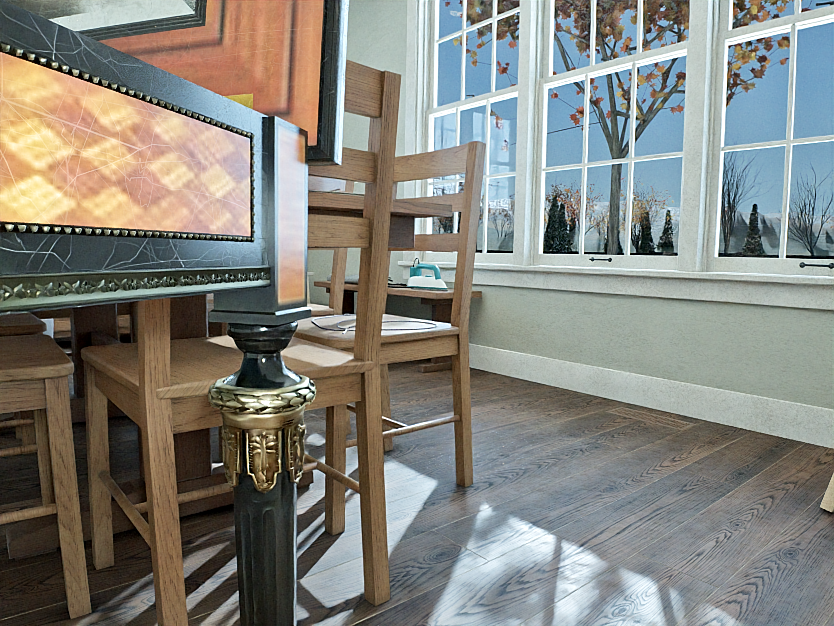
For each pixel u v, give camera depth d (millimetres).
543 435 2073
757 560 1200
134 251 234
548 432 2109
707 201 2291
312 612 1013
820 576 1130
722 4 2239
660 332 2438
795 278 1982
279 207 341
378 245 990
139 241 237
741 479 1661
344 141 4263
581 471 1724
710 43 2222
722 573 1151
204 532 1297
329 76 375
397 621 993
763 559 1203
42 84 188
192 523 1338
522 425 2194
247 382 352
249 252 320
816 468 1746
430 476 1670
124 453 1789
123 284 227
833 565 1171
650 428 2171
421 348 1453
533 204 2984
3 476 1564
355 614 1011
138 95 230
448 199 1597
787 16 2030
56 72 193
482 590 1093
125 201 228
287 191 349
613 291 2586
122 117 224
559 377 2846
